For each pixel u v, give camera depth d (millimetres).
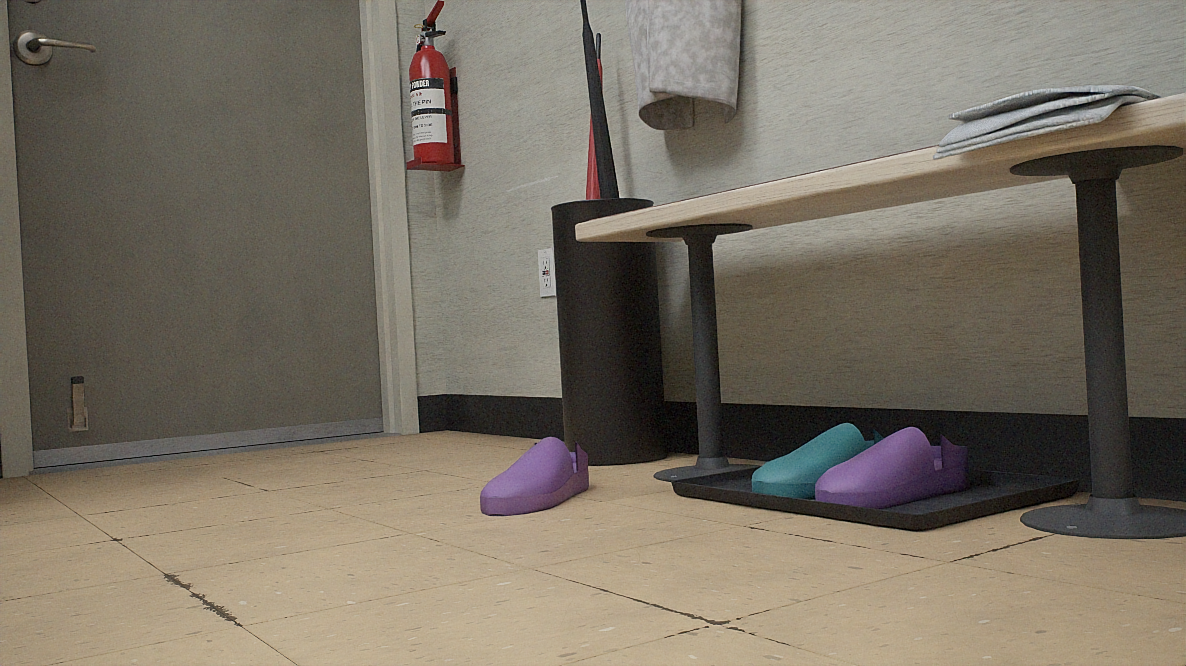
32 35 2492
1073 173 1197
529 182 2563
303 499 1755
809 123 1798
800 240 1828
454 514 1515
